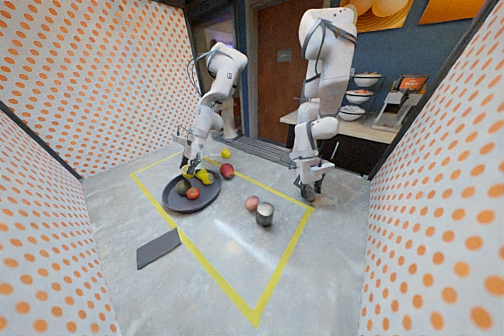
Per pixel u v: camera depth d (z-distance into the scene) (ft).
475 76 0.921
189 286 1.212
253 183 2.320
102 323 0.913
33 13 1.636
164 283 1.233
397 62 3.496
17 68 1.684
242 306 1.095
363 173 3.407
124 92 2.591
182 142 1.670
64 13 1.801
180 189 1.985
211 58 1.833
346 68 1.253
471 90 0.905
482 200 0.576
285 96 6.328
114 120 2.623
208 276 1.272
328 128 1.403
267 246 1.481
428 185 0.933
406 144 1.541
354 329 0.966
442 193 0.793
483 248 0.504
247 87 6.807
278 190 2.166
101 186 2.380
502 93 0.685
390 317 0.758
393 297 0.802
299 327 0.988
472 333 0.433
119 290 1.193
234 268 1.321
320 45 1.205
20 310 0.599
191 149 1.865
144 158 3.143
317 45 1.226
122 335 0.975
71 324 0.743
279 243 1.502
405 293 0.738
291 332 0.970
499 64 0.772
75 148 2.342
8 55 1.610
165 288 1.202
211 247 1.491
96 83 2.268
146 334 0.978
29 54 1.714
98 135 2.519
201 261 1.378
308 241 1.506
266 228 1.654
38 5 1.642
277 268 1.307
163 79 3.020
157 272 1.305
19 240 0.812
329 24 1.149
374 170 2.130
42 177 1.499
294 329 0.981
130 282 1.241
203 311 1.076
